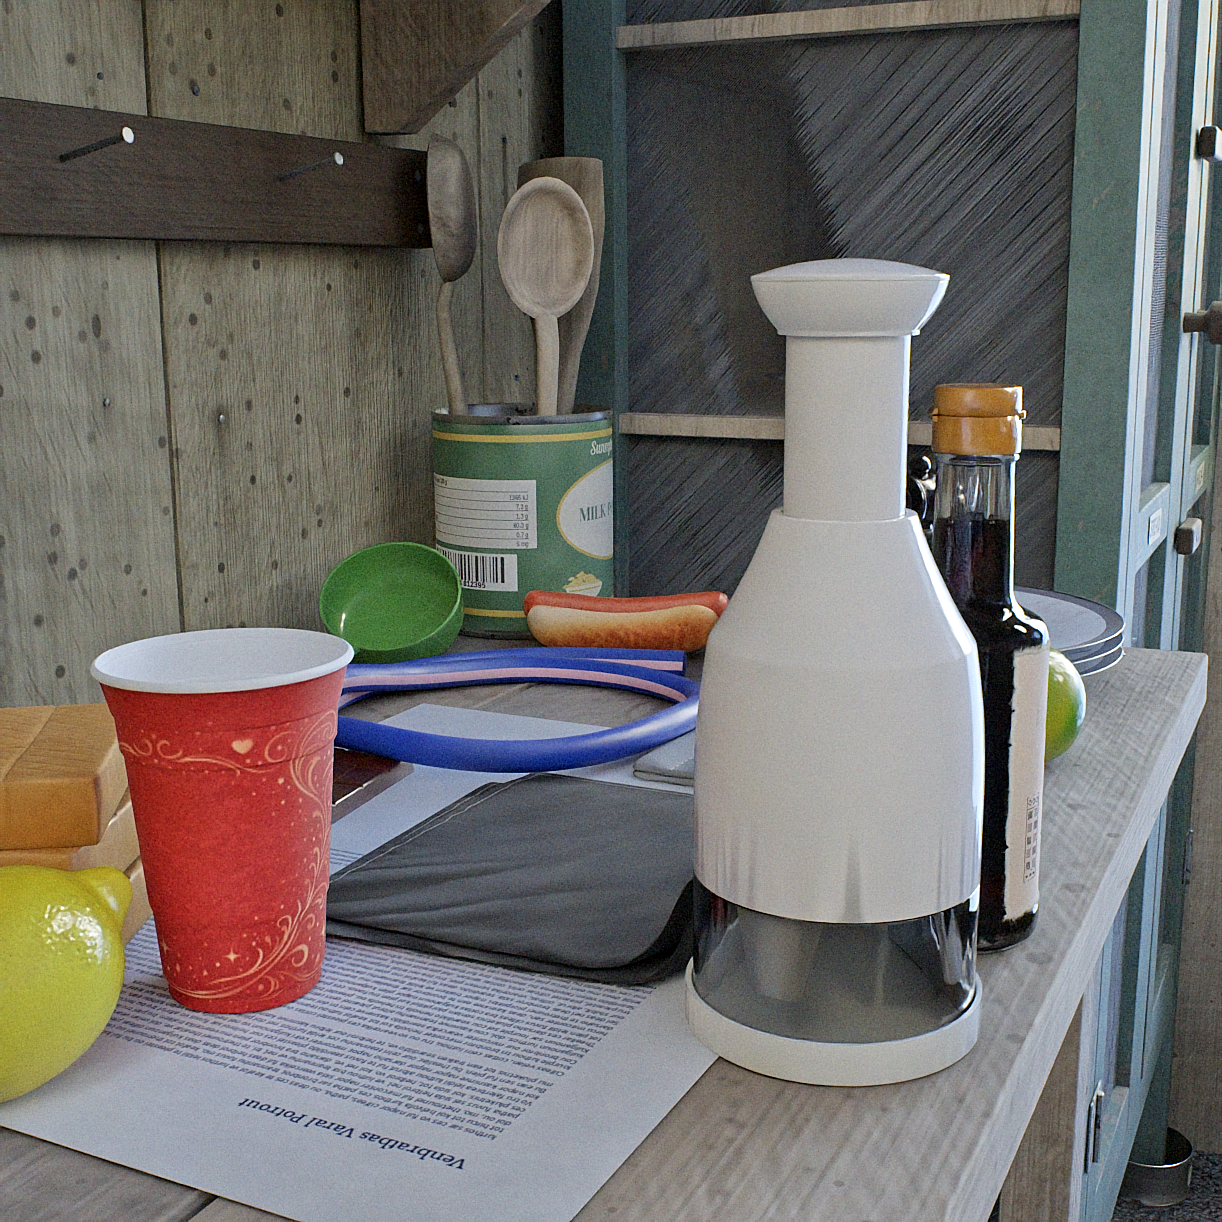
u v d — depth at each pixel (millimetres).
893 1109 430
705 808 456
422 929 541
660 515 1228
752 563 454
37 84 759
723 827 448
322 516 1000
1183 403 1368
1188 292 1320
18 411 766
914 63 1079
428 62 967
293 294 954
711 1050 463
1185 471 1418
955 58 1066
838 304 417
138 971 520
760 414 1192
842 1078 441
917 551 440
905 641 427
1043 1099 993
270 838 474
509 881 585
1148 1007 1519
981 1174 414
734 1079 447
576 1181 395
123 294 824
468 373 1147
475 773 730
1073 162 1027
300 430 972
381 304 1040
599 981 510
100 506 822
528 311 975
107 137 773
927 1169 400
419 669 867
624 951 522
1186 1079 1894
